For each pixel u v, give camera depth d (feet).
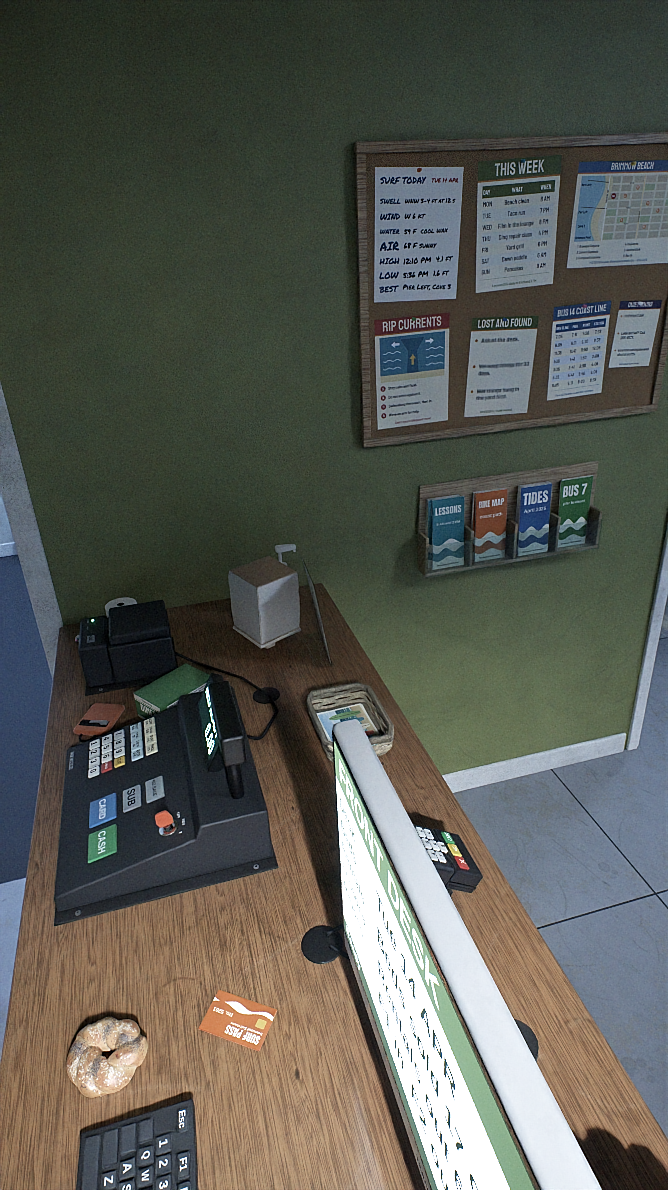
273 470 6.054
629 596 7.800
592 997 6.096
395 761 4.371
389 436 6.158
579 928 6.683
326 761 4.400
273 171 5.093
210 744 3.912
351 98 5.033
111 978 3.181
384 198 5.332
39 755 9.288
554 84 5.357
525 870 7.297
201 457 5.837
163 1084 2.778
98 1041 2.859
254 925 3.385
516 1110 1.332
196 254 5.185
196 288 5.282
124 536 5.948
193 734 4.148
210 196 5.052
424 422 6.197
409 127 5.211
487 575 7.152
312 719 4.643
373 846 2.054
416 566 6.873
